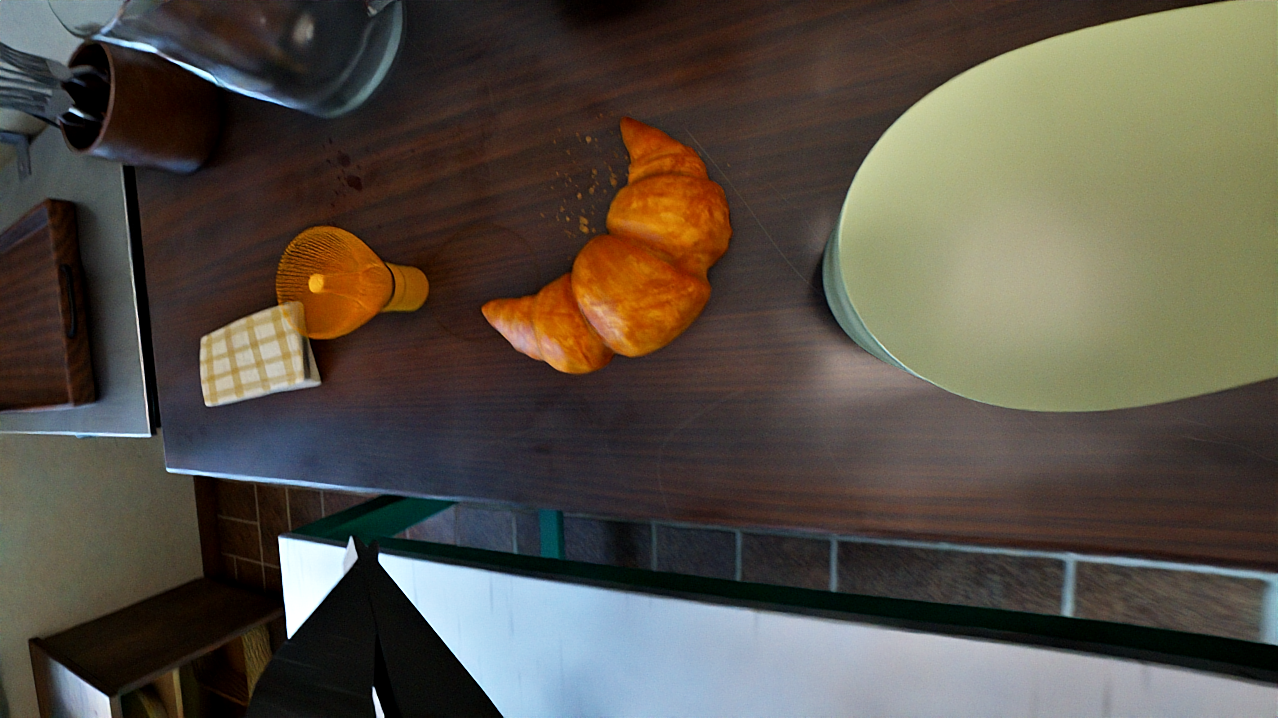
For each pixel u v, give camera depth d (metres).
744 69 0.239
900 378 0.213
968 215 0.126
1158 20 0.101
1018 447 0.186
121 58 0.428
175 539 1.857
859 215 0.144
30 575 1.526
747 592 0.310
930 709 0.230
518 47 0.313
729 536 0.917
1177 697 0.176
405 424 0.404
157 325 0.611
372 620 0.110
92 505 1.656
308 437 0.473
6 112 0.761
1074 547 0.177
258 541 1.824
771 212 0.240
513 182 0.328
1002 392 0.126
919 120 0.131
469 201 0.349
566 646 0.366
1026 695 0.205
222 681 1.746
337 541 0.519
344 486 0.452
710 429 0.270
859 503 0.228
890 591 0.755
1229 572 0.524
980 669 0.216
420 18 0.354
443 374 0.378
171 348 0.597
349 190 0.413
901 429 0.214
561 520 1.028
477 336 0.357
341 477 0.452
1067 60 0.109
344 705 0.087
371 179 0.399
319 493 1.610
